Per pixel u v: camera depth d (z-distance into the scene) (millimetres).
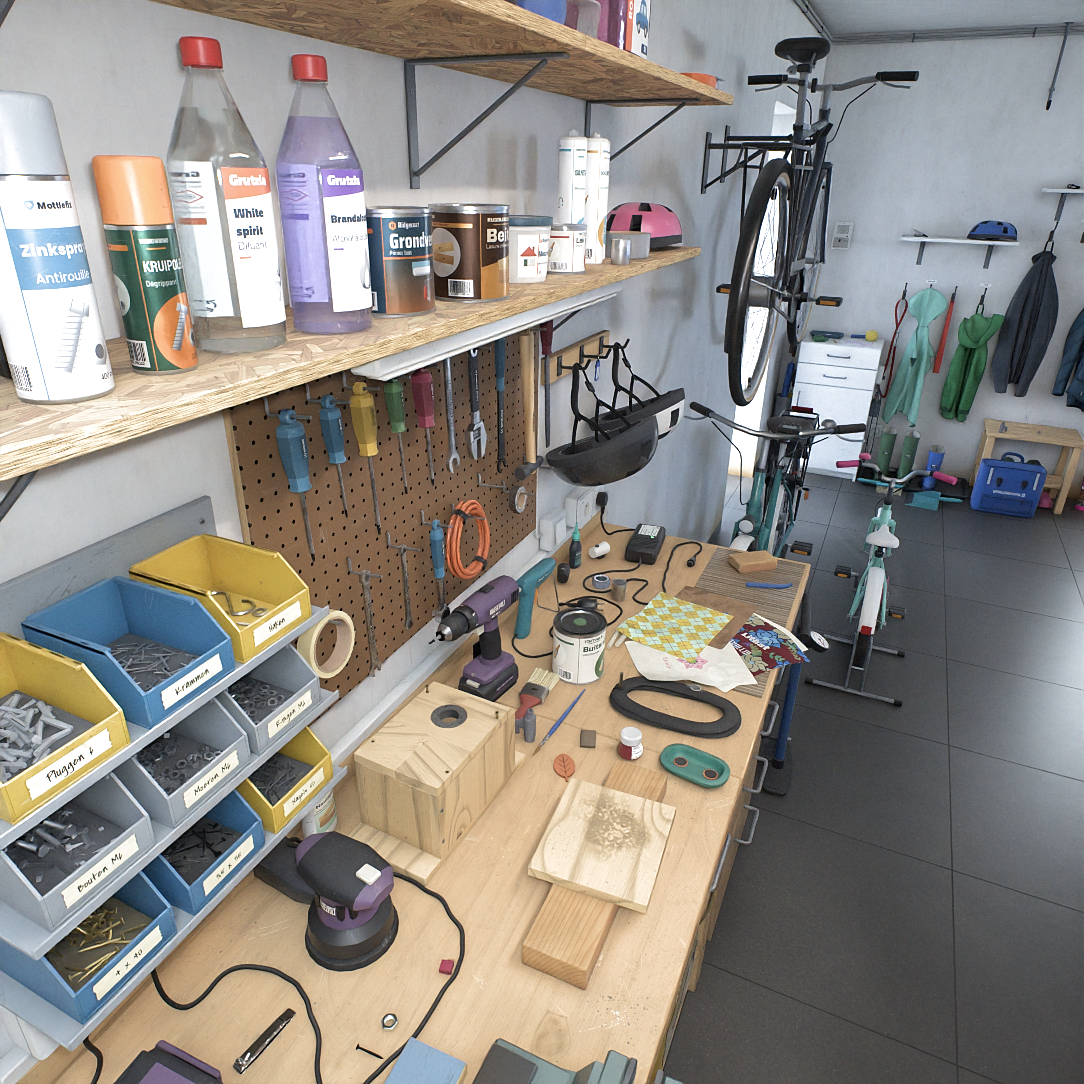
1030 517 4612
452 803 1132
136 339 630
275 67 899
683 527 3475
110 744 664
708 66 2460
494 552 1646
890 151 4657
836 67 4614
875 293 4977
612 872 1076
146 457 842
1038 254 4522
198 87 812
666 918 1072
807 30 3884
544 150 1551
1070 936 2071
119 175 578
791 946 2031
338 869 979
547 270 1327
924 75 4451
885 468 5026
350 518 1159
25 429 507
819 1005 1887
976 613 3606
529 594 1683
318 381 1036
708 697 1495
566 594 1890
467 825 1195
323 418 1003
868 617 2938
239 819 886
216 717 829
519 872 1138
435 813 1104
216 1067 885
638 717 1451
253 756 847
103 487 802
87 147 719
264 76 887
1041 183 4410
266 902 1084
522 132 1456
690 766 1343
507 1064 796
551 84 1389
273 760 981
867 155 4714
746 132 3109
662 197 2293
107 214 592
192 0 738
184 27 785
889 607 3439
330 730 1261
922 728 2845
